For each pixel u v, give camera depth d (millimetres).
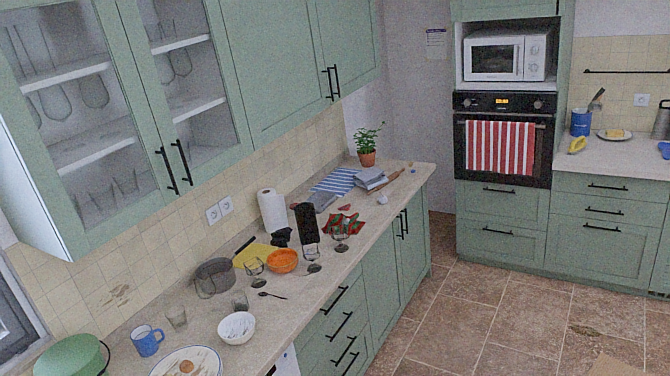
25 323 1508
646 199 2418
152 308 1857
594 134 2836
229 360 1581
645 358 2347
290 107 1972
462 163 2885
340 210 2438
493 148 2669
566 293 2872
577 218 2674
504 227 2963
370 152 2891
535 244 2901
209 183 2052
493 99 2589
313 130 2712
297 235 2272
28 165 1091
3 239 1358
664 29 2480
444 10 3072
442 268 3294
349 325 2194
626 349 2417
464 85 2707
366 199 2506
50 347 1483
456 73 2682
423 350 2637
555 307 2779
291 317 1735
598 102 2620
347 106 3034
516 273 3120
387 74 3493
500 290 2993
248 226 2309
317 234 2153
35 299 1455
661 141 2609
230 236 2215
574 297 2829
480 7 2420
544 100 2445
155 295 1872
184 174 1512
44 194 1132
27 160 1087
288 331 1669
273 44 1822
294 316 1737
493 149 2672
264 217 2288
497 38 2533
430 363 2545
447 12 3068
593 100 2647
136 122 1332
